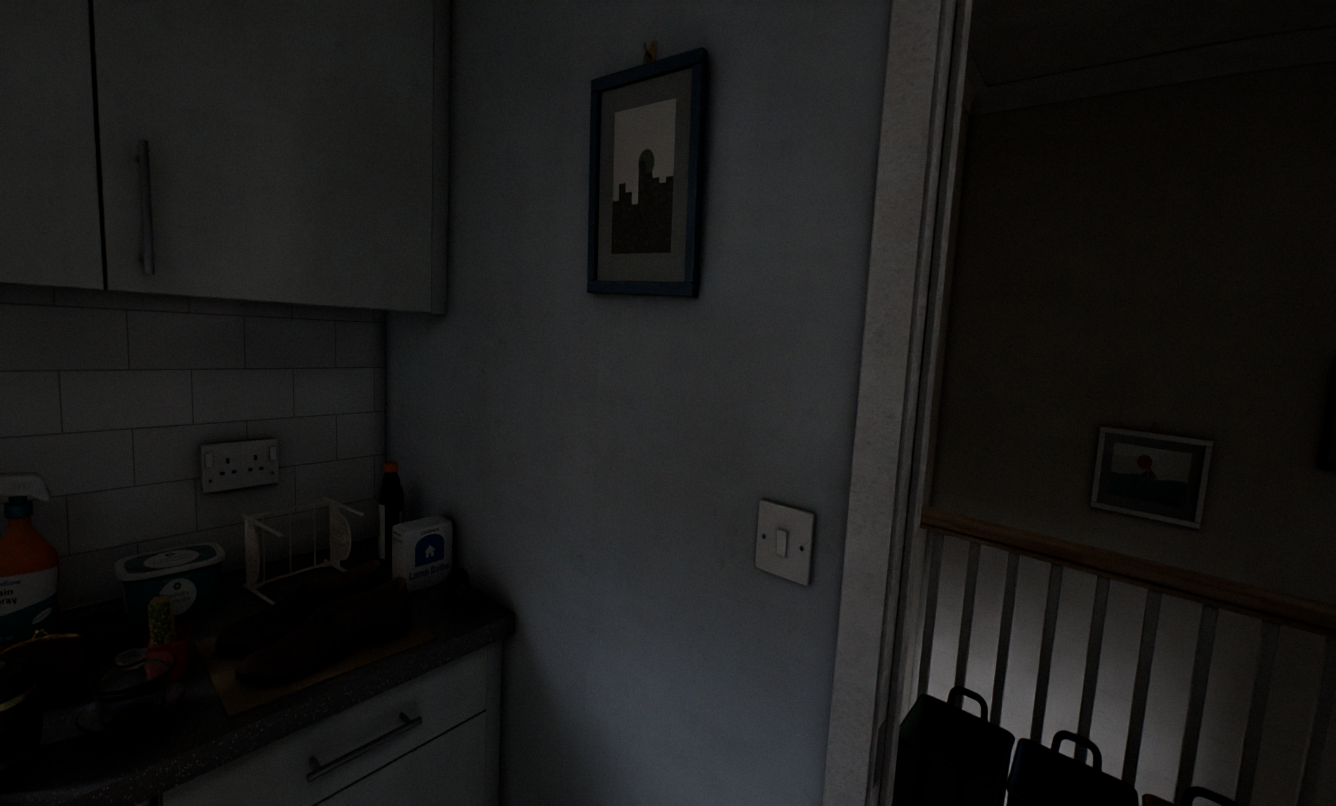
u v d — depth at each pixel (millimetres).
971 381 2883
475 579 1358
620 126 975
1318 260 2134
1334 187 2098
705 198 892
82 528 1155
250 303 1332
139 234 937
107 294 1147
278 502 1421
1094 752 1808
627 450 1024
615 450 1043
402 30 1224
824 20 758
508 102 1190
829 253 770
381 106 1207
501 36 1194
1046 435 2693
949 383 2948
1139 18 2097
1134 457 2484
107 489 1177
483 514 1323
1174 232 2380
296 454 1441
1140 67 2400
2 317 1044
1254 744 1625
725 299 878
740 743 901
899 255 703
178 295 998
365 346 1545
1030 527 2753
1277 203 2194
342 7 1131
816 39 766
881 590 740
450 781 1223
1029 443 2738
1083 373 2593
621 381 1025
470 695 1240
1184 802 1677
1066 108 2586
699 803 959
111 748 816
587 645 1118
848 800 780
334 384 1494
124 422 1186
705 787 950
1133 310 2474
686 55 868
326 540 1519
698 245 895
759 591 865
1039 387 2701
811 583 810
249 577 1271
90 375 1140
